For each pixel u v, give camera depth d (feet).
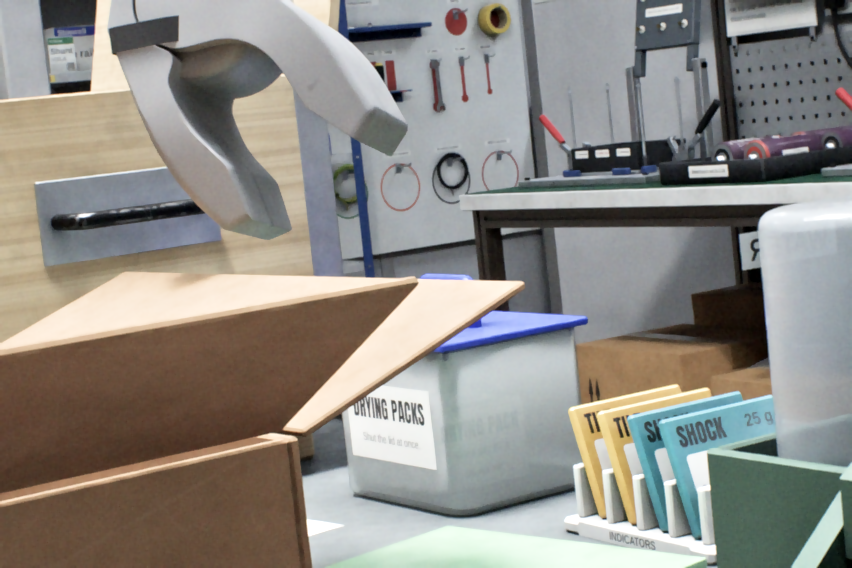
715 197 10.439
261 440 1.964
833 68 12.885
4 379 1.481
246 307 1.571
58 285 3.615
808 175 10.474
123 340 1.508
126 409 1.661
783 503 1.746
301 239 3.928
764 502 1.769
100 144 3.660
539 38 15.830
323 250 3.955
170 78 2.666
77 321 2.738
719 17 13.716
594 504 3.198
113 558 1.803
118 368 1.561
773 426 3.077
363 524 3.438
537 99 15.973
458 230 22.262
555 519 3.313
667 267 14.871
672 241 14.776
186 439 1.809
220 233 3.809
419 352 2.019
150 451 1.798
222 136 2.801
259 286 2.522
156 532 1.830
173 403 1.698
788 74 13.251
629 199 11.064
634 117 12.606
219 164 2.649
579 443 3.180
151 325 1.518
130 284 2.823
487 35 22.441
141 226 3.707
